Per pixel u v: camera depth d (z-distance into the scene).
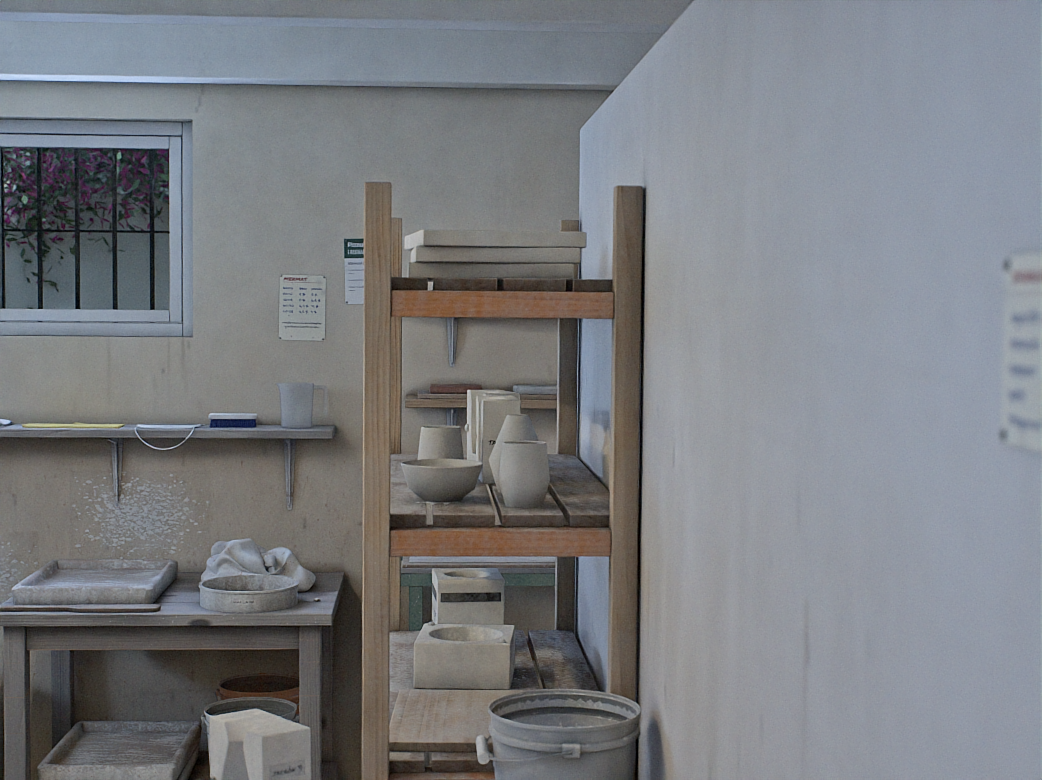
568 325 3.405
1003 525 0.900
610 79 5.034
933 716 1.022
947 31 1.003
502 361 5.214
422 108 5.153
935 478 1.021
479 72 5.009
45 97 5.082
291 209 5.147
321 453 5.197
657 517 2.251
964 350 0.968
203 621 4.500
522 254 2.498
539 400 5.008
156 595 4.677
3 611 4.505
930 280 1.034
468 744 2.500
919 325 1.056
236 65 4.964
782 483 1.461
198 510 5.184
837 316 1.268
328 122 5.138
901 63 1.100
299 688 4.564
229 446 5.178
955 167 0.986
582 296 2.396
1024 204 0.872
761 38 1.565
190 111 5.111
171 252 5.216
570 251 2.505
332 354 5.181
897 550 1.103
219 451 5.177
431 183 5.168
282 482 5.195
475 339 5.205
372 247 2.369
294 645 4.574
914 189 1.069
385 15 3.898
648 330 2.354
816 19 1.343
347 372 5.187
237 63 4.964
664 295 2.197
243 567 4.845
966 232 0.965
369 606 2.399
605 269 2.930
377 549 2.395
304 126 5.135
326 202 5.152
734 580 1.686
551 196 5.193
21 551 5.158
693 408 1.952
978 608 0.940
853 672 1.214
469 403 3.149
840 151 1.262
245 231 5.142
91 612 4.503
